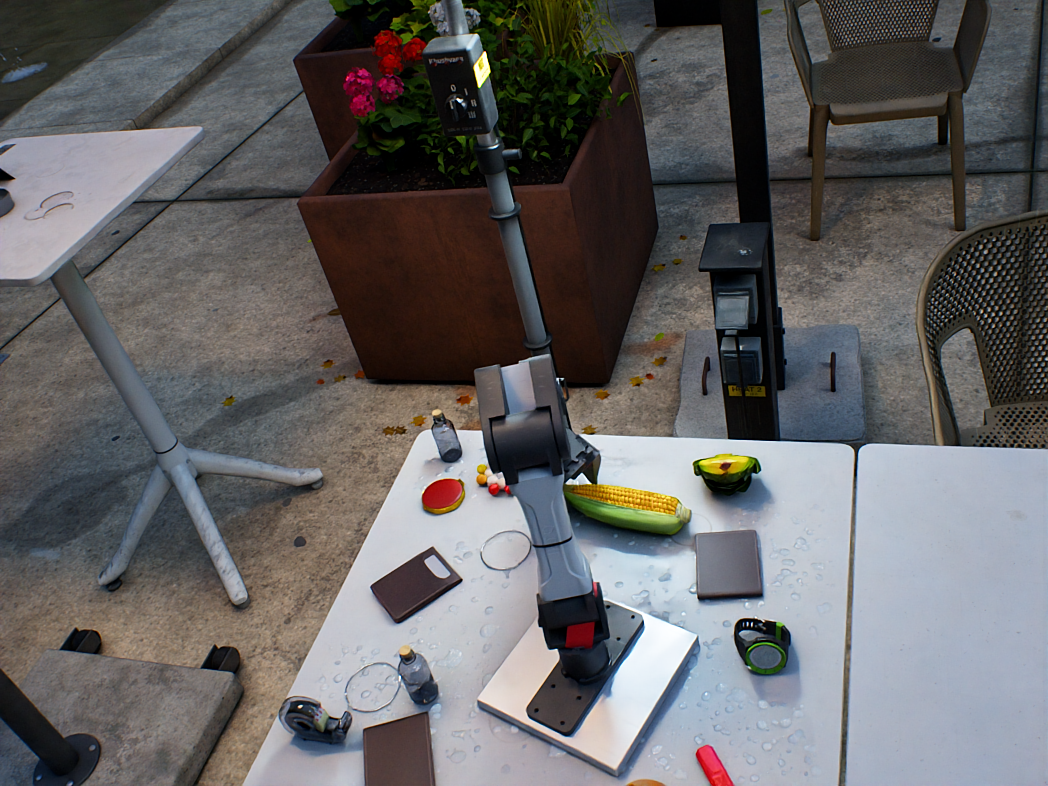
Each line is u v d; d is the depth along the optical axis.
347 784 1.286
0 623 2.713
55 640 2.622
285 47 6.033
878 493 1.477
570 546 1.188
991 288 1.881
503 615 1.445
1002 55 4.069
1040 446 1.866
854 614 1.327
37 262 1.875
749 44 2.041
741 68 2.077
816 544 1.428
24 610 2.733
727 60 2.072
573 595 1.229
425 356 3.049
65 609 2.703
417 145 2.996
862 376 2.596
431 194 2.654
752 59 2.060
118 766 2.176
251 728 2.283
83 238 1.928
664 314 3.180
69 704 2.338
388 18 3.761
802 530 1.453
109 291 4.069
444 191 2.644
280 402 3.236
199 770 2.200
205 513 2.580
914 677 1.240
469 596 1.485
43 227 1.994
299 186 4.473
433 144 2.977
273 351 3.477
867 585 1.358
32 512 3.057
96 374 3.597
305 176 4.542
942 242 3.174
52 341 3.847
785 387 2.616
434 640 1.435
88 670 2.407
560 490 1.141
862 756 1.176
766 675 1.284
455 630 1.441
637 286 3.237
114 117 5.461
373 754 1.300
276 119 5.156
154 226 4.459
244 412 3.234
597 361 2.880
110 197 2.042
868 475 1.508
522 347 2.920
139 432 3.267
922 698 1.217
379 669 1.416
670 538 1.492
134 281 4.092
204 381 3.420
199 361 3.524
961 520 1.409
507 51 3.290
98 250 4.386
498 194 1.779
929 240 3.196
